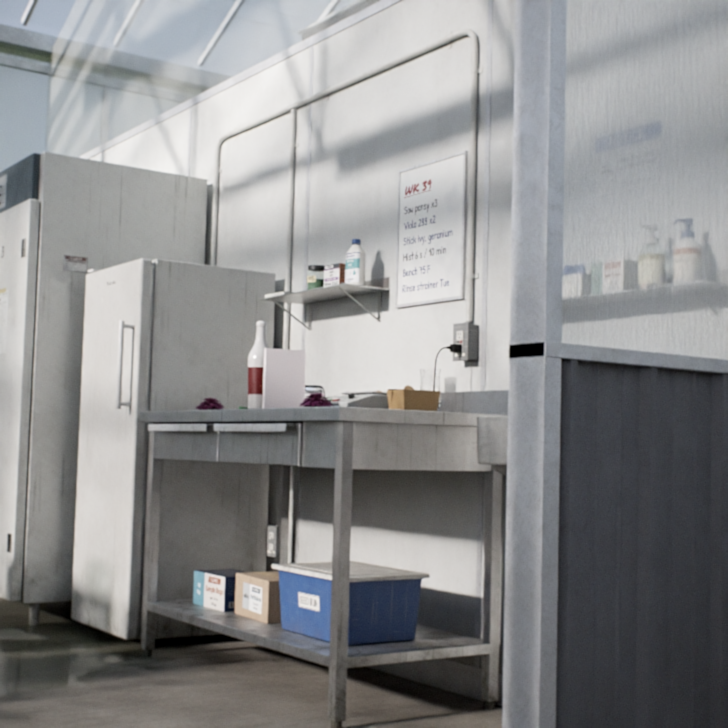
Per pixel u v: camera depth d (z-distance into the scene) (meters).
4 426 5.064
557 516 2.251
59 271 5.029
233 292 4.726
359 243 4.254
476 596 3.739
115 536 4.542
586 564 2.319
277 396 3.650
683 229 2.573
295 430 3.503
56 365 5.004
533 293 2.287
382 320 4.269
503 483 3.671
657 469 2.448
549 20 2.298
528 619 2.242
